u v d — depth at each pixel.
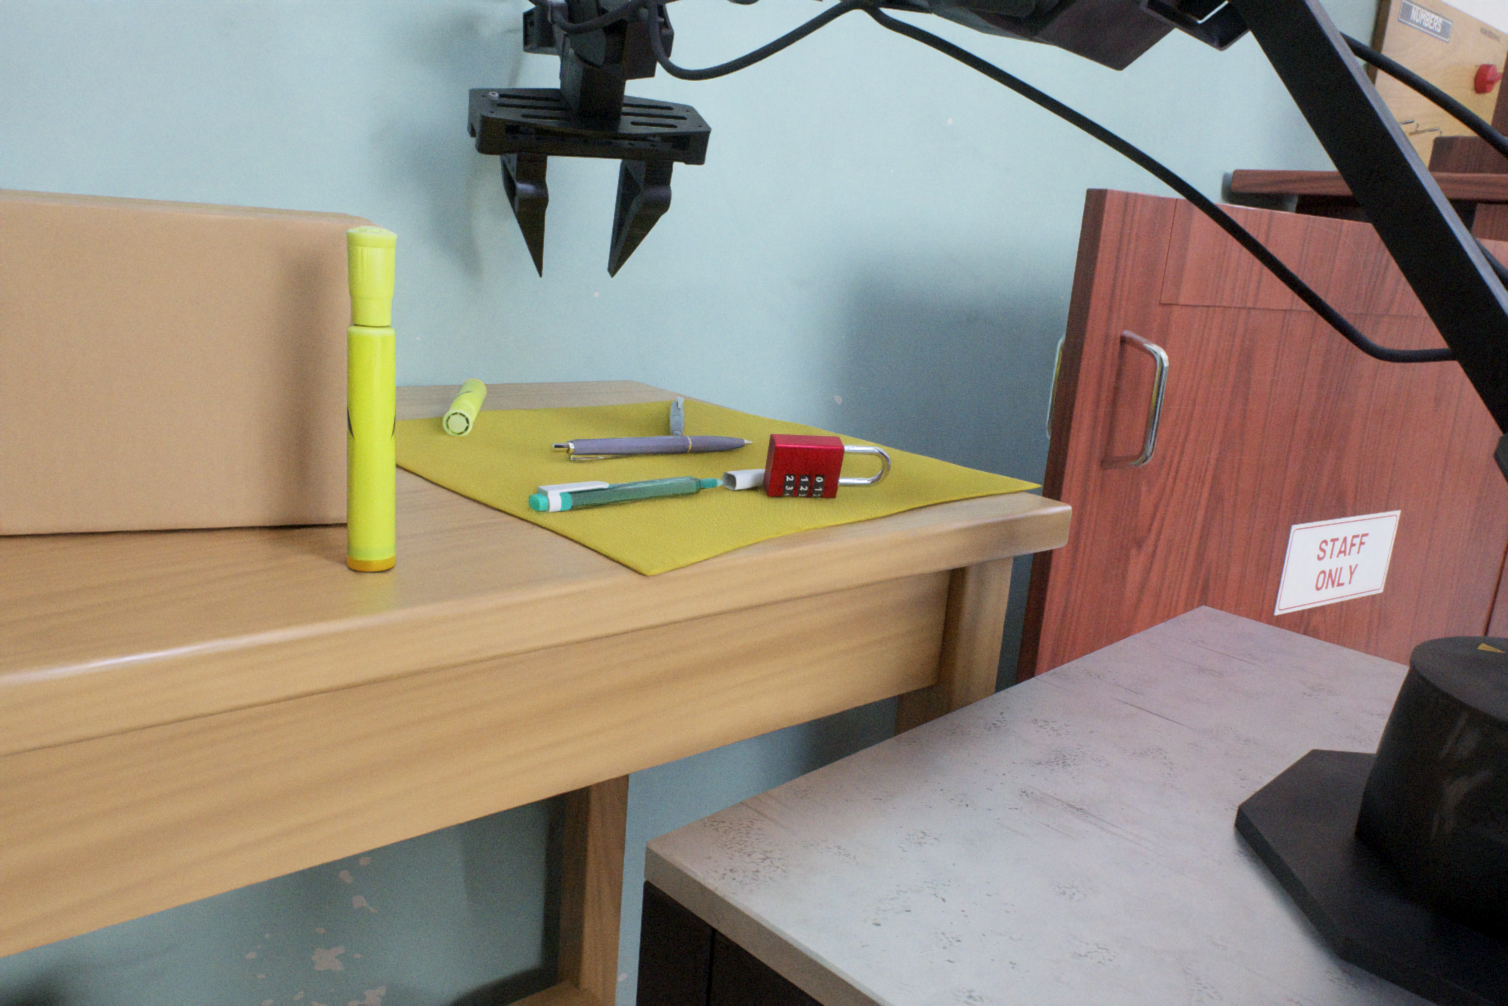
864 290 1.102
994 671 0.635
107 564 0.392
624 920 1.093
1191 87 1.378
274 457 0.438
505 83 0.820
